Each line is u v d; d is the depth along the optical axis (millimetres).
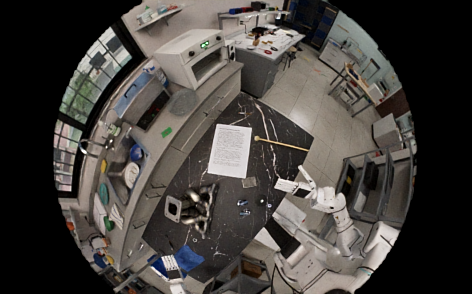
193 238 548
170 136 580
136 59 448
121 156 648
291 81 1709
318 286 116
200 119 767
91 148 416
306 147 644
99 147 498
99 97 354
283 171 621
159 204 595
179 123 593
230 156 642
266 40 921
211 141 661
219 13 487
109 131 492
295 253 366
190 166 637
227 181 618
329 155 1439
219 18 554
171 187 616
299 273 233
